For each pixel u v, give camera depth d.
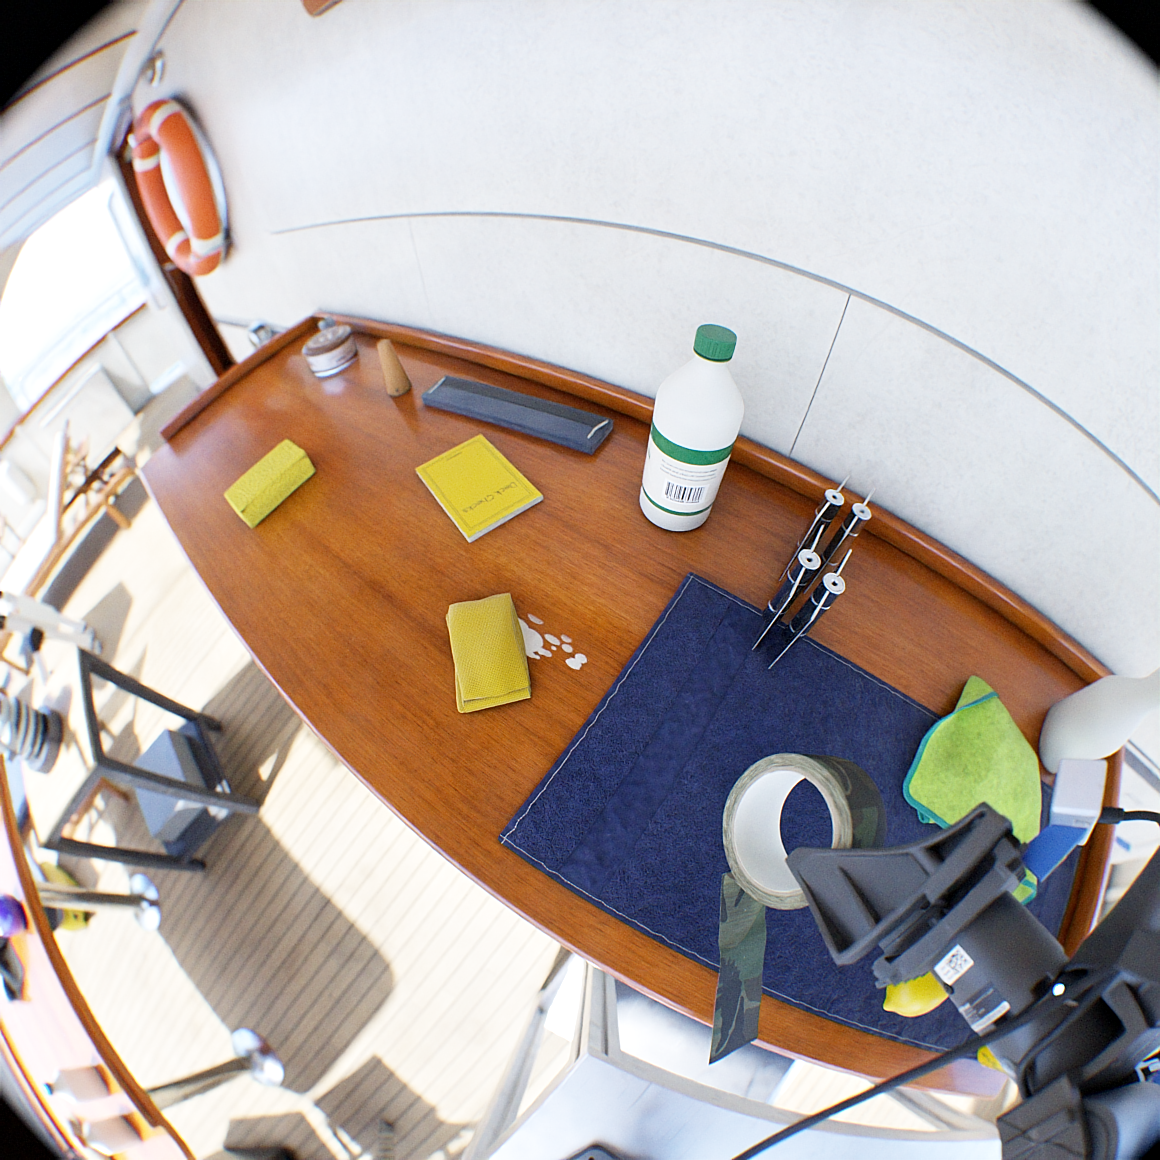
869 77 0.139
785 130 0.218
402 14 0.181
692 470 0.400
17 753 0.368
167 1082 0.305
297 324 0.779
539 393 0.621
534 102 0.279
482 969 0.924
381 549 0.480
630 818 0.340
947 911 0.150
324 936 0.927
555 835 0.333
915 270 0.256
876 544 0.484
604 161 0.318
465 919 0.994
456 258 0.525
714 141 0.256
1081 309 0.171
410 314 0.676
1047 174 0.111
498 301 0.560
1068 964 0.077
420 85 0.282
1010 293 0.212
